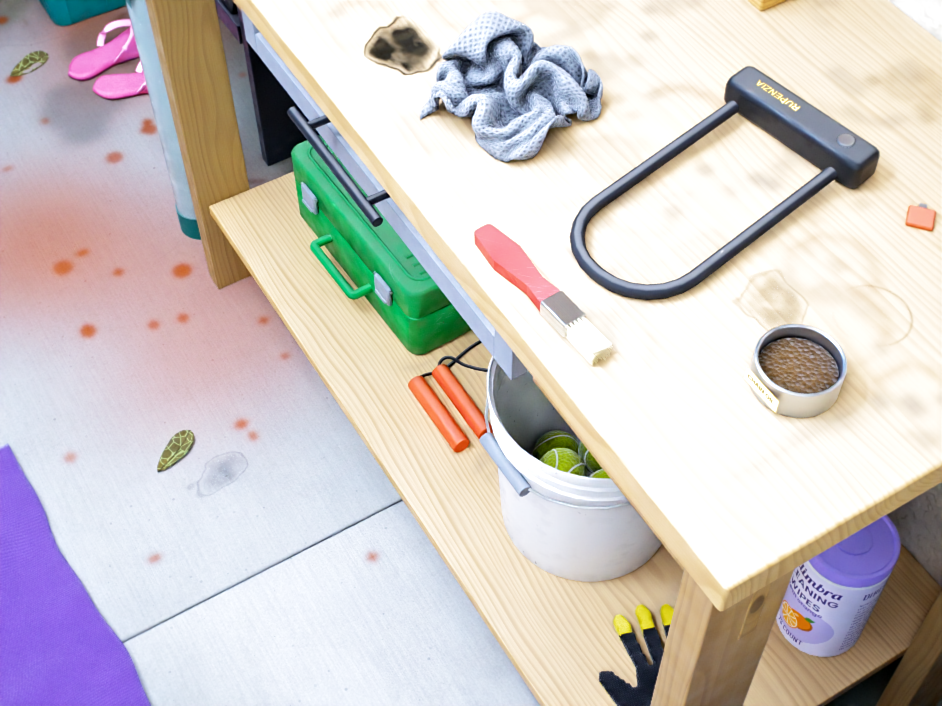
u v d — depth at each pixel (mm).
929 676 1695
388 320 2000
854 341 1111
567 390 1082
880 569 1541
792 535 999
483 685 1884
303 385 2202
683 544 1004
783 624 1696
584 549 1680
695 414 1066
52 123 2583
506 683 1886
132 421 2158
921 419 1063
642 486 1028
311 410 2172
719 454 1043
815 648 1676
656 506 1019
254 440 2136
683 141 1229
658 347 1107
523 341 1117
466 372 1968
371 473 2098
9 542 2016
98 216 2434
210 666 1901
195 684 1885
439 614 1951
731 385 1084
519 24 1276
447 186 1220
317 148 1409
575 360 1099
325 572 1992
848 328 1120
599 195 1192
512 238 1181
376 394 1944
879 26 1358
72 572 1981
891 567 1542
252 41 1588
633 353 1103
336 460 2113
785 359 1077
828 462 1038
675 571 1769
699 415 1065
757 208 1204
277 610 1954
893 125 1270
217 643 1923
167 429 2149
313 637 1928
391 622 1943
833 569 1539
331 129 1469
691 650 1123
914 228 1189
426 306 1904
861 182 1209
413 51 1333
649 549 1740
